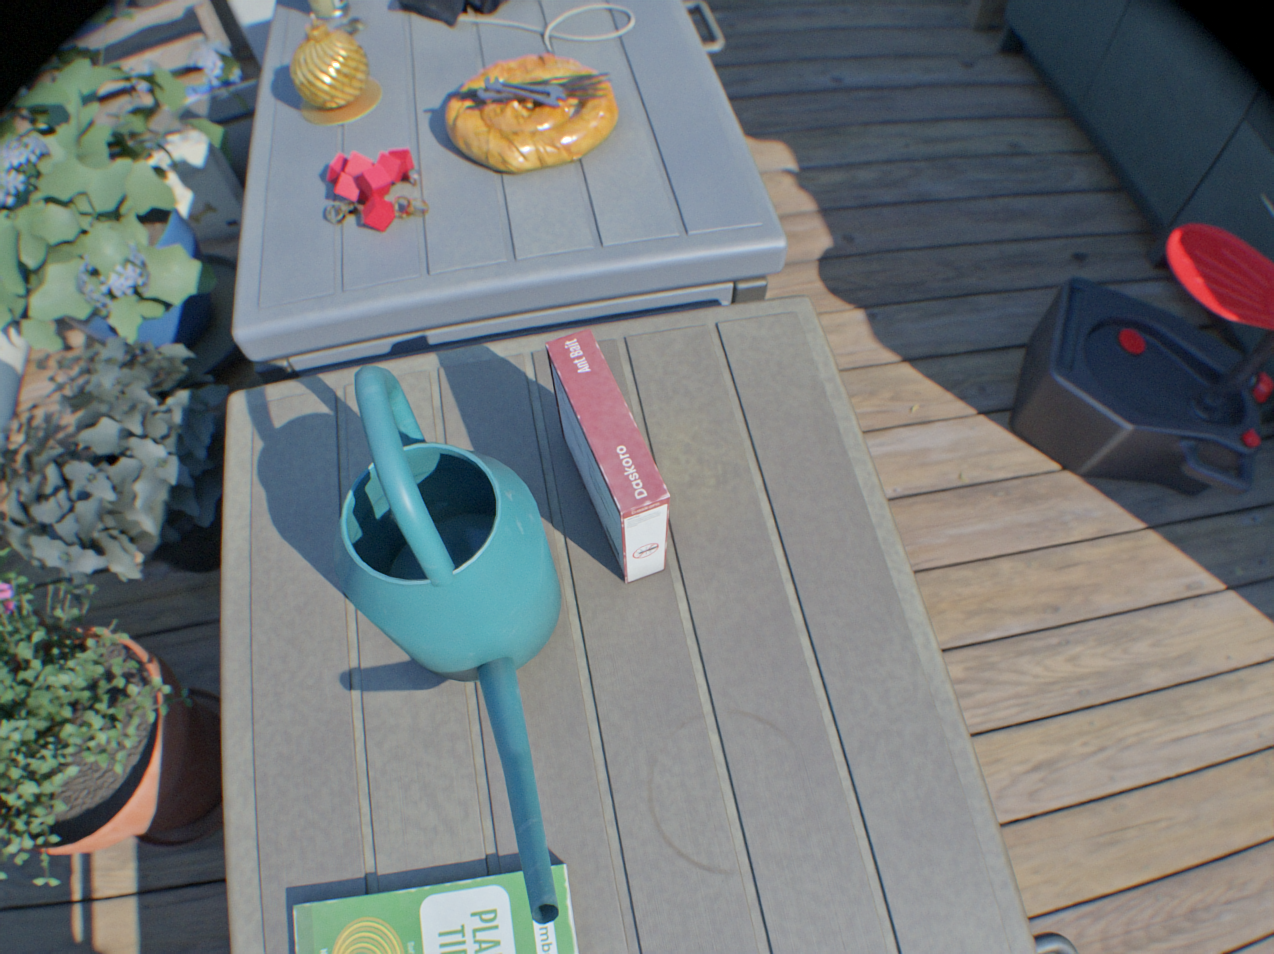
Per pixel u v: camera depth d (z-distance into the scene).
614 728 0.524
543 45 0.811
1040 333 1.273
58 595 1.192
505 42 0.815
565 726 0.525
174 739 0.853
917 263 1.442
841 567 0.568
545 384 0.629
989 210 1.504
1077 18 1.392
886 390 1.329
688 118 0.757
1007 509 1.242
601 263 0.684
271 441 0.611
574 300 0.714
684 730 0.524
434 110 0.767
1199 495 1.255
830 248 1.454
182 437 0.955
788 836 0.498
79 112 0.836
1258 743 1.093
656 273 0.700
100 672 0.794
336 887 0.486
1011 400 1.322
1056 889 1.023
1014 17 1.597
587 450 0.495
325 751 0.519
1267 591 1.188
